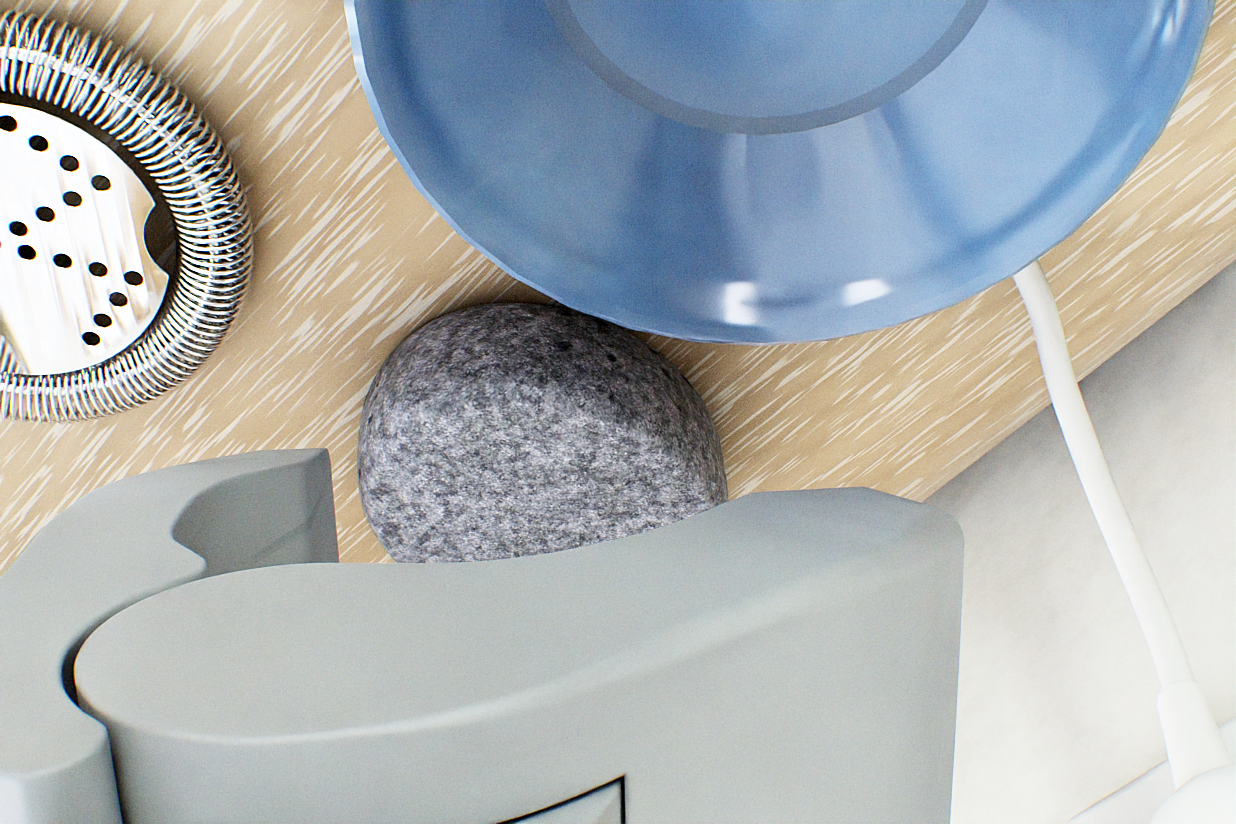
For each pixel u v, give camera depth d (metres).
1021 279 0.321
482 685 0.149
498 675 0.151
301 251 0.323
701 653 0.161
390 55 0.262
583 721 0.152
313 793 0.142
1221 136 0.311
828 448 0.363
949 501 0.395
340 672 0.152
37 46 0.288
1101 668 0.331
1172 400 0.351
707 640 0.161
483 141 0.281
